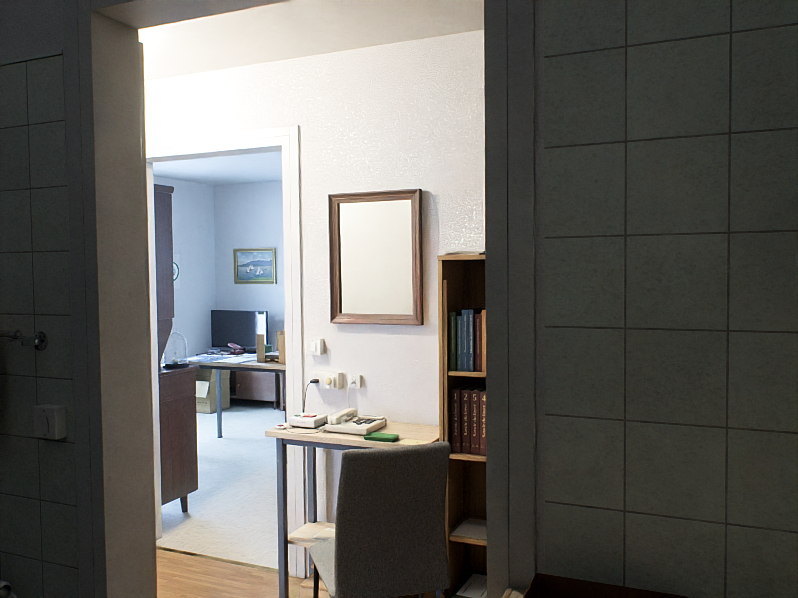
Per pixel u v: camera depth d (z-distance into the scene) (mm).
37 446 1702
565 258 1173
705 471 1100
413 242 2998
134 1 1511
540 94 1180
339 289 3159
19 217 1694
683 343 1105
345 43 3022
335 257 3152
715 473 1094
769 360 1058
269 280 7714
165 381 4018
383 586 2220
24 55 1665
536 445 1208
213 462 5336
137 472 1700
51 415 1635
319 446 2887
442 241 2973
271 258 7699
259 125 3317
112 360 1625
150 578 1743
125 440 1664
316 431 2923
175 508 4310
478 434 2684
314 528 3135
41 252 1669
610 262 1145
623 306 1139
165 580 3307
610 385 1153
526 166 1182
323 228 3202
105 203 1603
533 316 1189
